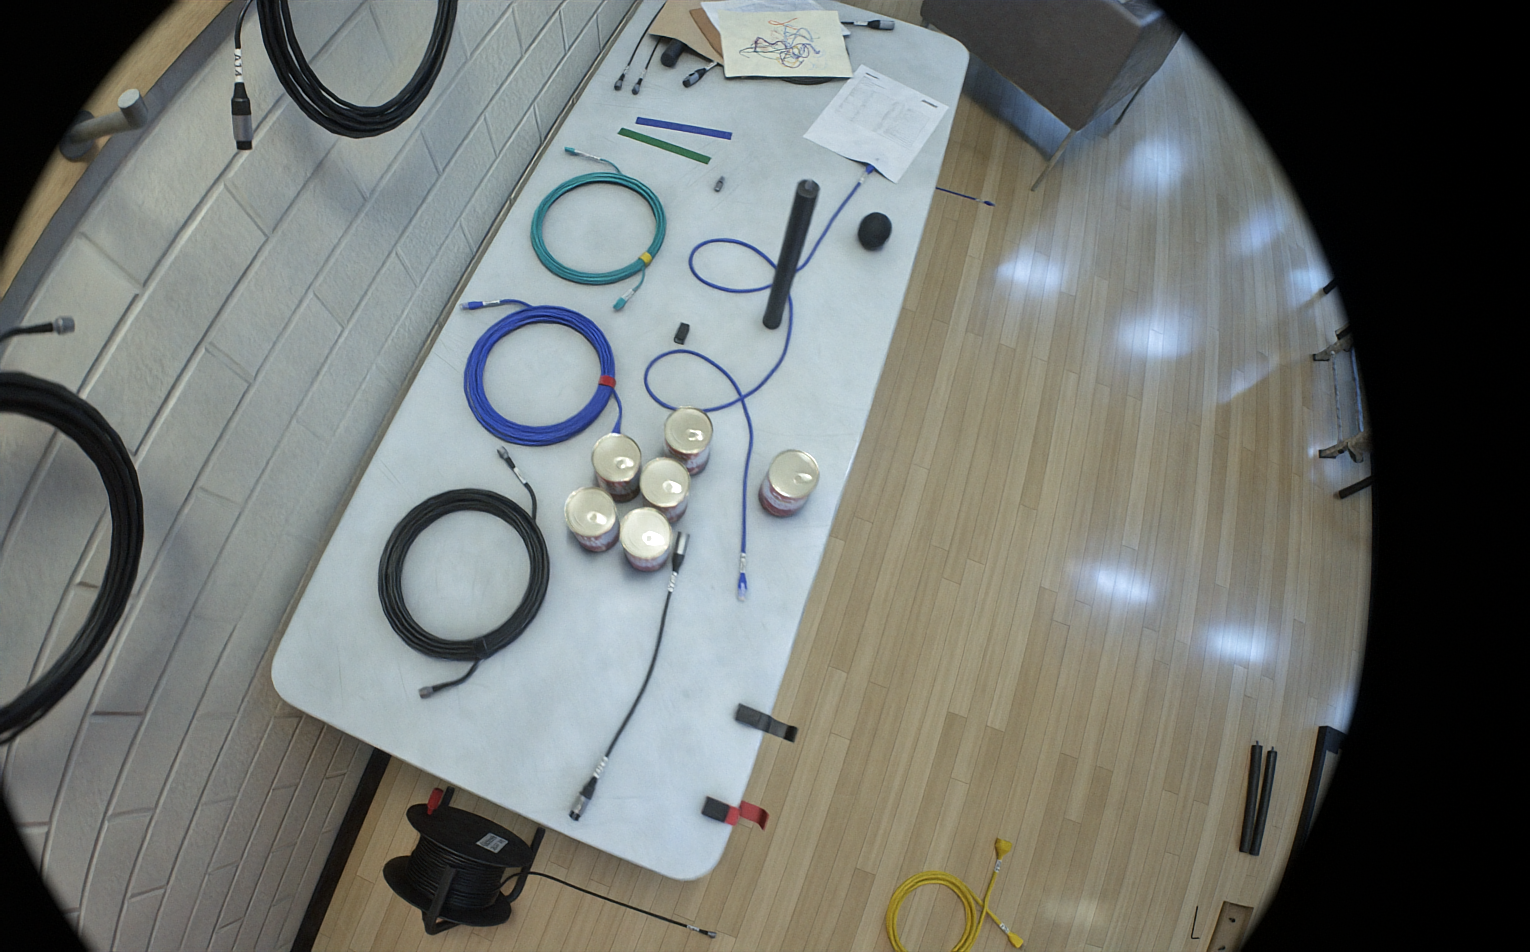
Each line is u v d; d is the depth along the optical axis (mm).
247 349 726
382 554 957
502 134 1082
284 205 694
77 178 428
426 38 796
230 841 1014
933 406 1850
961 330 1919
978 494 1776
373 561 981
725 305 1099
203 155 563
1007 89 2215
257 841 1103
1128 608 1684
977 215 2041
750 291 1102
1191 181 2114
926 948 1463
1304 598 1682
